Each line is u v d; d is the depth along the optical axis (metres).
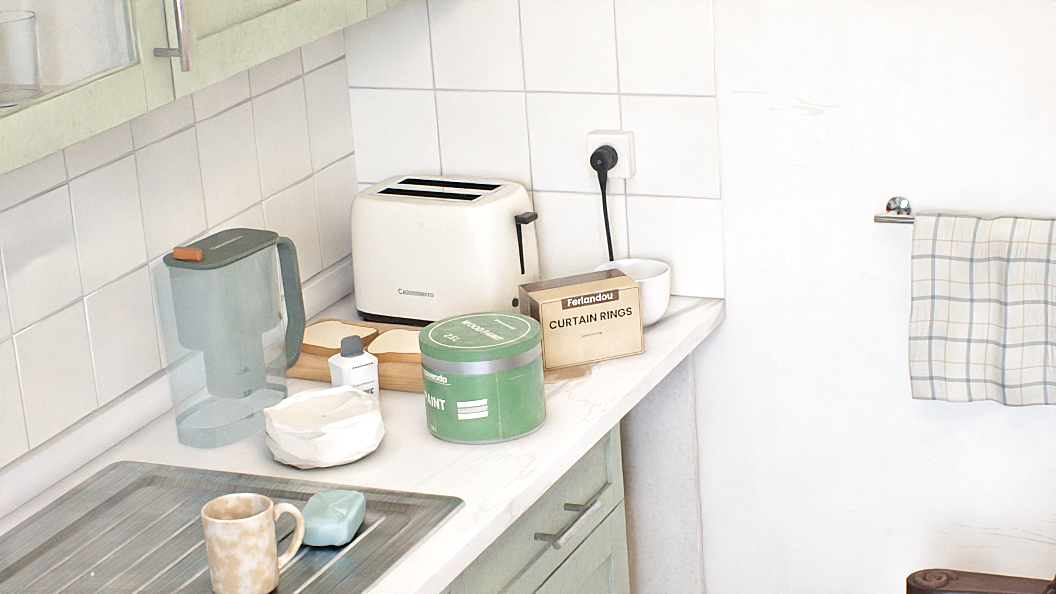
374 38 3.434
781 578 3.430
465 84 3.392
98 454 2.890
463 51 3.377
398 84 3.441
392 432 2.895
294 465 2.798
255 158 3.237
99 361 2.909
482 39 3.357
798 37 3.154
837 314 3.258
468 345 2.813
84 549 2.614
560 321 3.061
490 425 2.821
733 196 3.270
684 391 3.364
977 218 3.061
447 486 2.706
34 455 2.769
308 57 3.359
